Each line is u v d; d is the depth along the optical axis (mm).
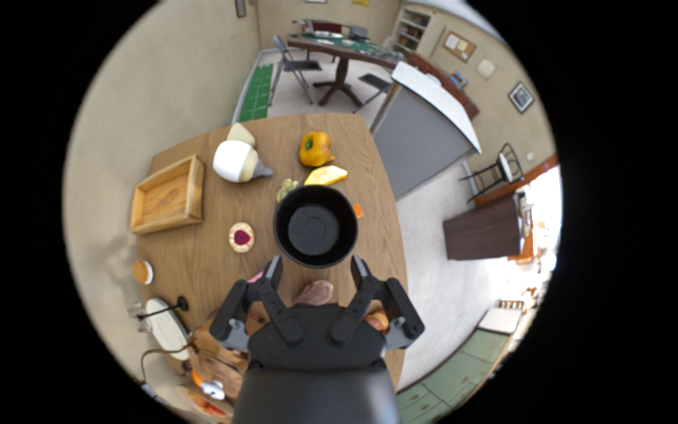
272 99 1421
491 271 873
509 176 454
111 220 121
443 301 825
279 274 133
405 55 1582
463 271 916
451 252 922
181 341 131
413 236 1026
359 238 266
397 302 73
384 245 264
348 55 614
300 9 1103
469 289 833
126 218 192
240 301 82
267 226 263
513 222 261
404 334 51
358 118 366
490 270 881
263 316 205
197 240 242
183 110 473
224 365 78
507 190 591
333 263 174
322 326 65
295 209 258
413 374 504
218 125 917
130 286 134
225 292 217
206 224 254
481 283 834
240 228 244
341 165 311
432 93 302
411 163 540
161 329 128
